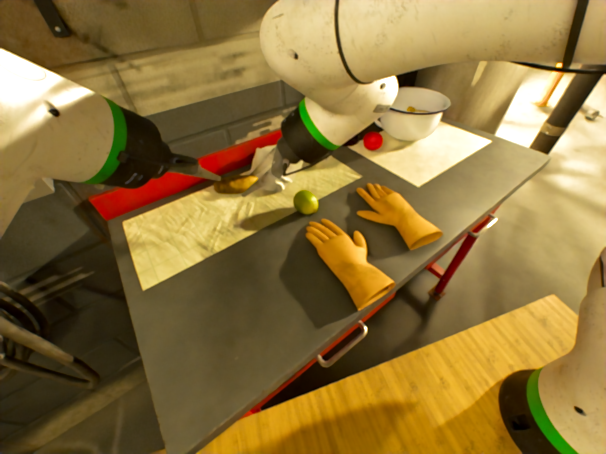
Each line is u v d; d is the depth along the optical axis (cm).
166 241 62.1
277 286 52.5
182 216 68.1
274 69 31.8
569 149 246.5
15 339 37.7
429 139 92.4
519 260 158.8
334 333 45.5
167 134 66.5
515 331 51.8
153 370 42.2
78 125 24.2
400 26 20.8
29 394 85.2
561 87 362.2
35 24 43.7
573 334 50.9
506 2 16.1
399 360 49.0
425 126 83.7
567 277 149.2
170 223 66.4
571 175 217.5
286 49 28.4
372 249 58.3
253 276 54.4
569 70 26.5
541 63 445.4
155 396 39.5
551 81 302.1
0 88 19.1
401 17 20.4
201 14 56.8
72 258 69.4
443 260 161.0
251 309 49.2
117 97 56.2
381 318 136.4
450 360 48.6
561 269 153.2
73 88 24.7
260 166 58.6
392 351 124.7
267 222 65.5
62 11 44.7
